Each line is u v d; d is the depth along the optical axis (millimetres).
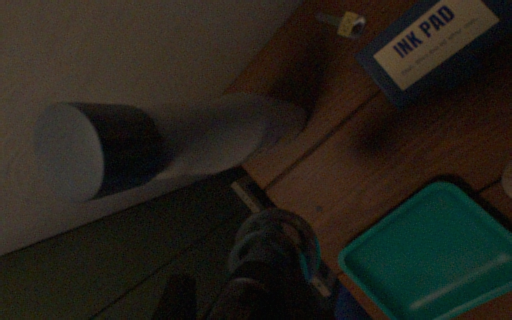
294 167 329
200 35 228
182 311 65
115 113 104
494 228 243
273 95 322
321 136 309
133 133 106
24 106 170
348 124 296
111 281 363
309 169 322
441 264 281
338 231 321
